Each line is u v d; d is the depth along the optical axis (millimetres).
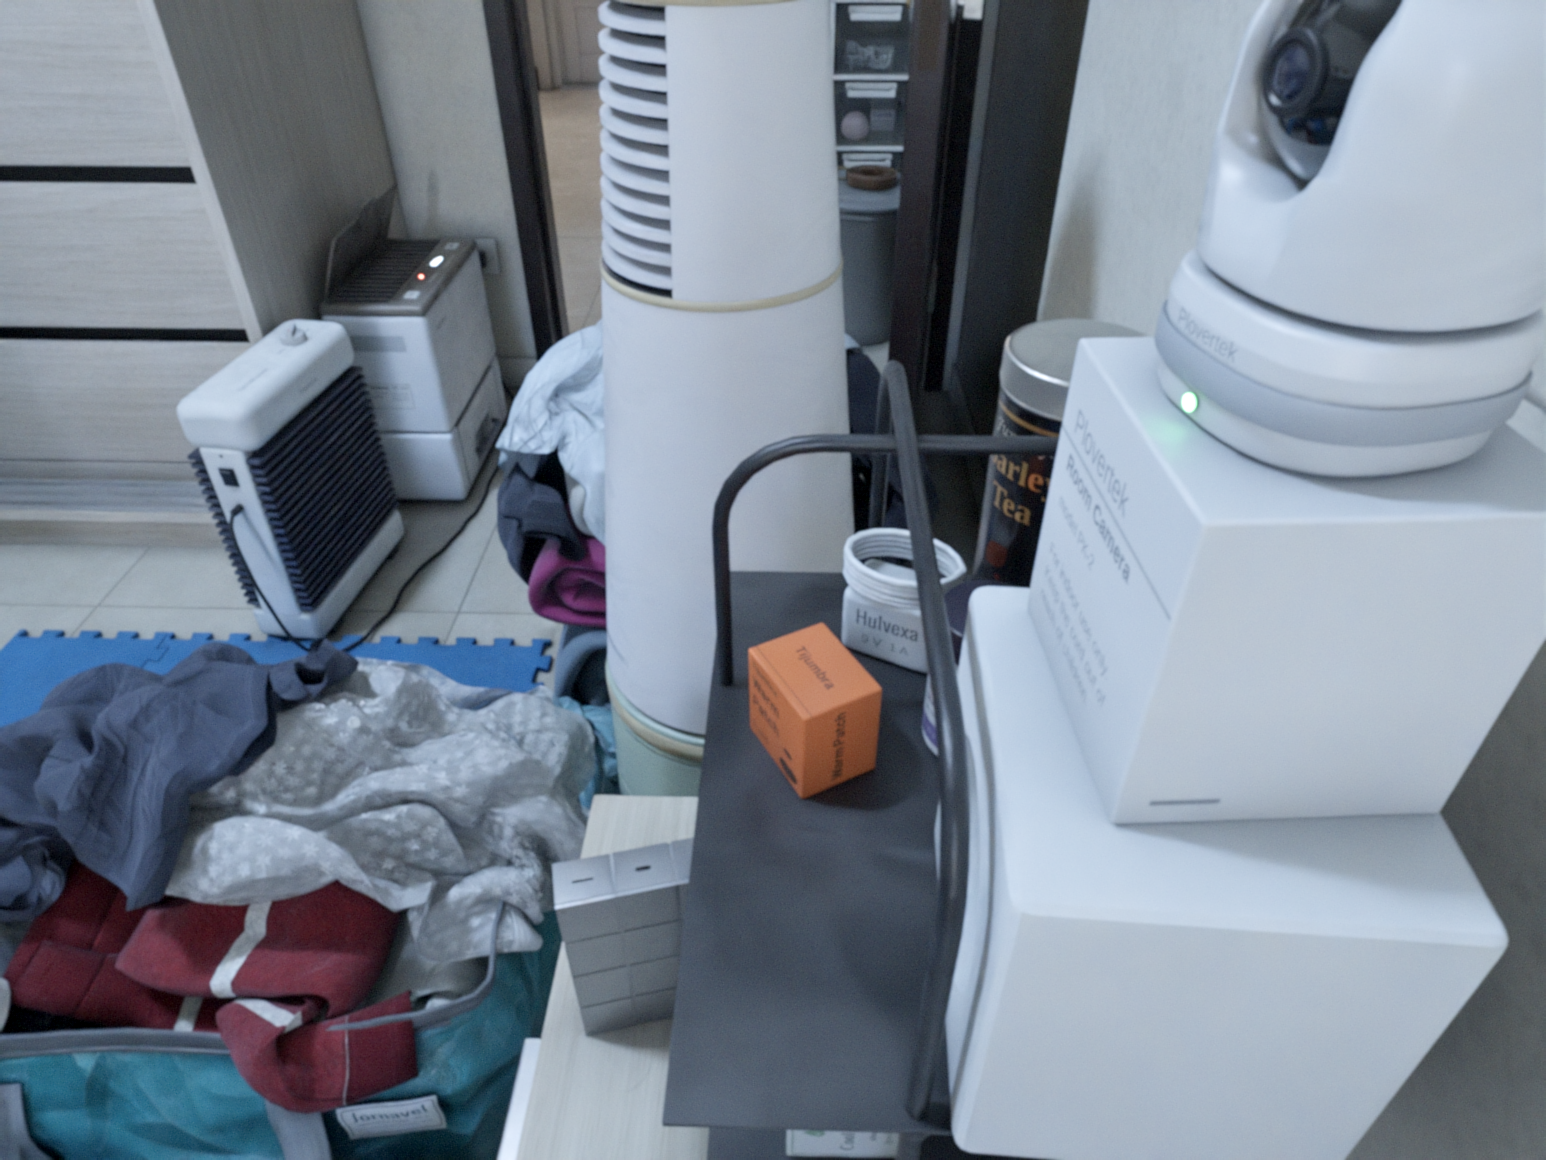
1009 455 470
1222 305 227
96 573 1731
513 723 1015
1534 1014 295
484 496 1914
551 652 1569
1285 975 260
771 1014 377
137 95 1428
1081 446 288
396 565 1749
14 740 813
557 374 1275
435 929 835
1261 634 233
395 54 1888
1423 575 224
